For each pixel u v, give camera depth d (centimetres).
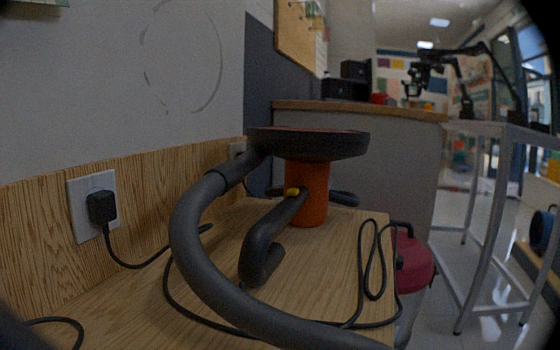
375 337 28.0
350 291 37.6
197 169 59.2
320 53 193.3
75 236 31.7
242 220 65.0
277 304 35.2
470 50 92.7
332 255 48.6
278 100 113.3
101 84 34.5
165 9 42.7
